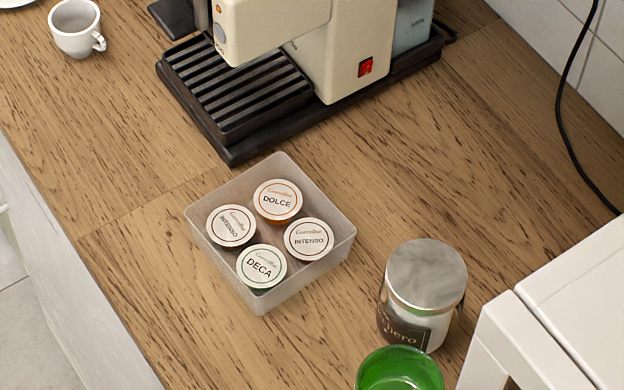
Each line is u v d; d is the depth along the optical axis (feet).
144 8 4.425
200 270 3.739
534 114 4.160
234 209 3.765
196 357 3.554
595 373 2.575
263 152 3.984
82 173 3.955
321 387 3.505
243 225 3.730
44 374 6.702
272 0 3.377
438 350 3.588
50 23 4.118
